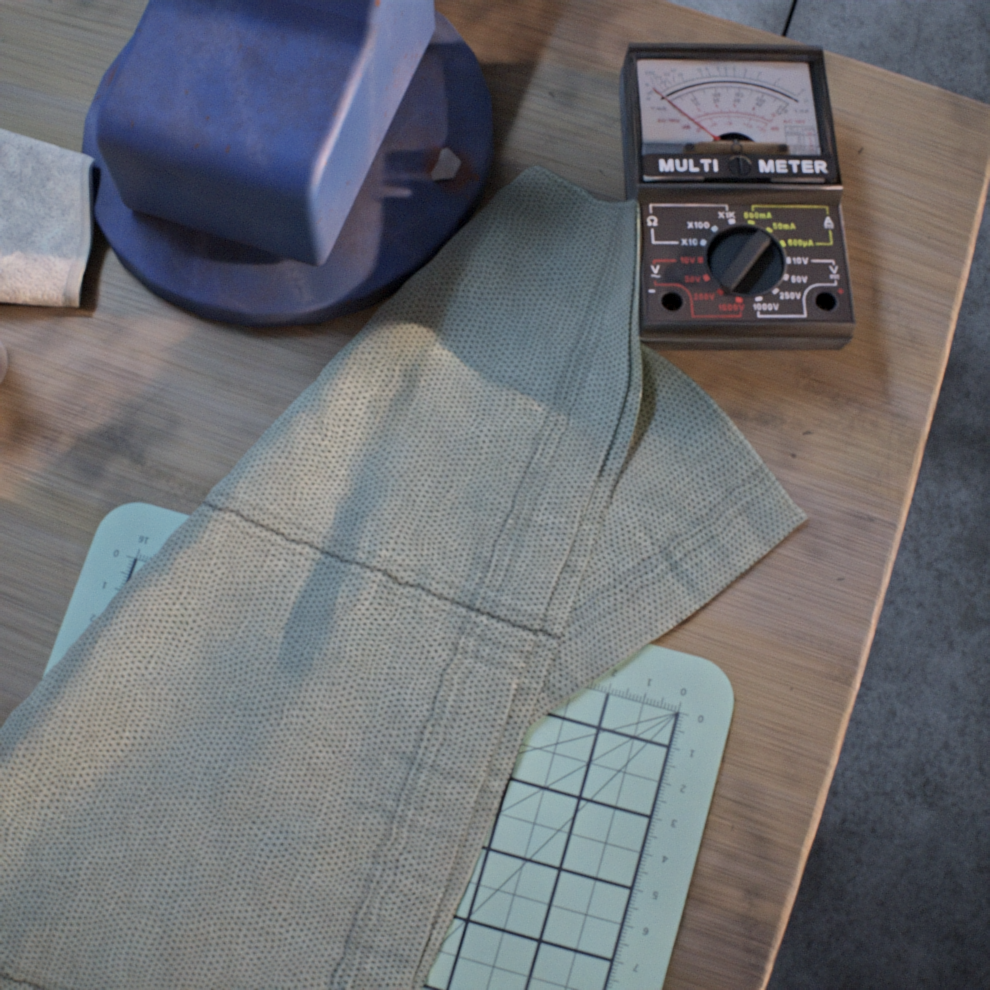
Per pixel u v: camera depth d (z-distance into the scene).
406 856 0.493
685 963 0.484
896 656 1.434
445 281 0.557
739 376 0.558
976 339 1.553
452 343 0.555
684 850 0.495
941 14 1.705
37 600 0.530
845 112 0.599
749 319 0.532
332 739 0.506
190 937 0.482
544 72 0.607
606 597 0.525
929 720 1.411
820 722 0.512
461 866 0.493
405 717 0.507
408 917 0.486
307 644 0.515
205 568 0.522
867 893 1.354
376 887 0.489
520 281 0.566
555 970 0.481
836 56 0.610
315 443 0.539
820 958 1.334
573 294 0.565
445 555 0.529
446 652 0.515
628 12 0.618
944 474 1.500
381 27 0.512
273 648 0.516
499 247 0.565
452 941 0.485
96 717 0.502
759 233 0.540
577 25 0.615
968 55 1.684
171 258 0.560
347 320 0.568
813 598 0.528
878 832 1.374
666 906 0.488
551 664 0.515
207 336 0.566
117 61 0.596
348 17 0.508
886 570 0.531
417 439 0.545
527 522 0.534
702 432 0.544
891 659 1.433
